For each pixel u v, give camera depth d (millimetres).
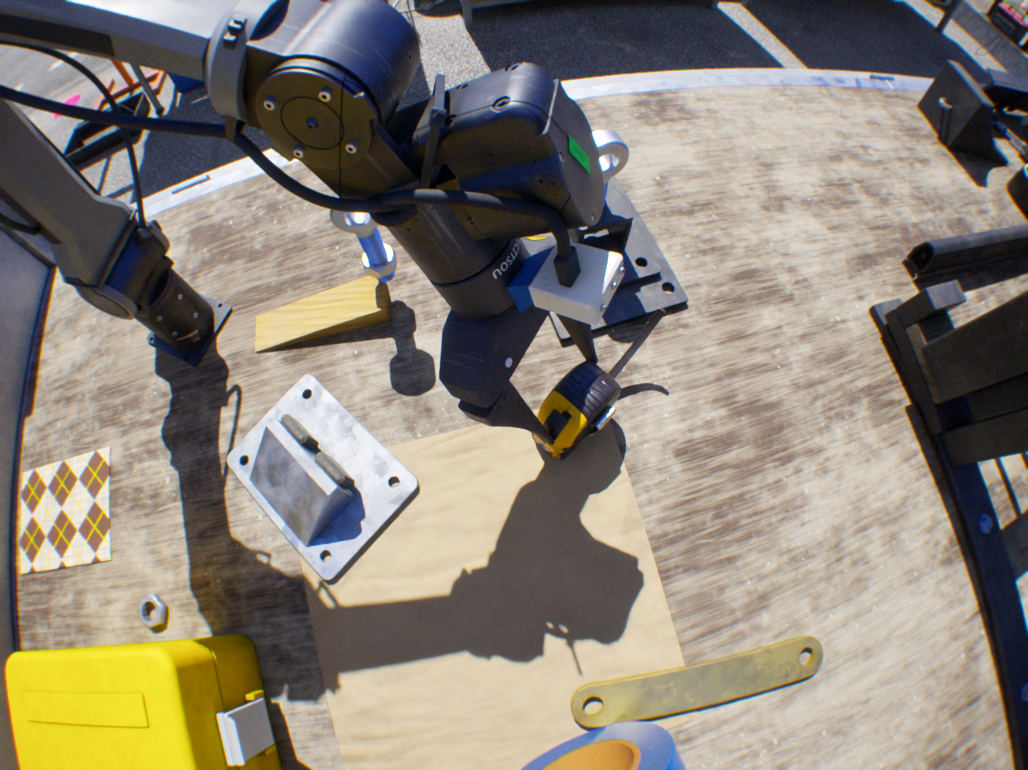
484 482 404
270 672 347
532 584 371
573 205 182
